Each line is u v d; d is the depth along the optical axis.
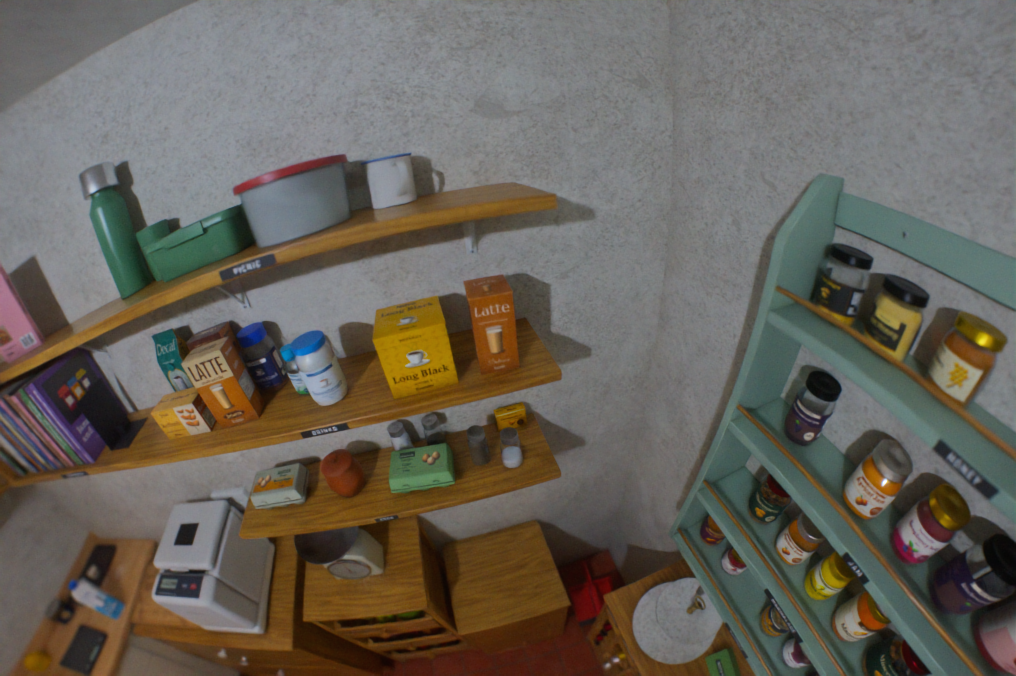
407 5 0.384
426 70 0.462
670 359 0.879
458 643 1.236
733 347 0.638
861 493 0.295
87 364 0.438
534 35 0.466
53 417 0.319
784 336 0.432
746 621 0.505
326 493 0.738
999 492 0.099
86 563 0.594
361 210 0.526
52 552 0.472
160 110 0.319
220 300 0.549
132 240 0.377
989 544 0.119
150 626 0.527
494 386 0.578
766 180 0.450
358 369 0.655
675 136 0.625
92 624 0.429
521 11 0.434
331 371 0.543
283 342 0.641
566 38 0.479
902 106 0.182
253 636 0.625
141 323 0.494
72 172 0.275
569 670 1.156
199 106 0.352
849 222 0.318
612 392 0.994
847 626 0.273
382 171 0.464
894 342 0.250
